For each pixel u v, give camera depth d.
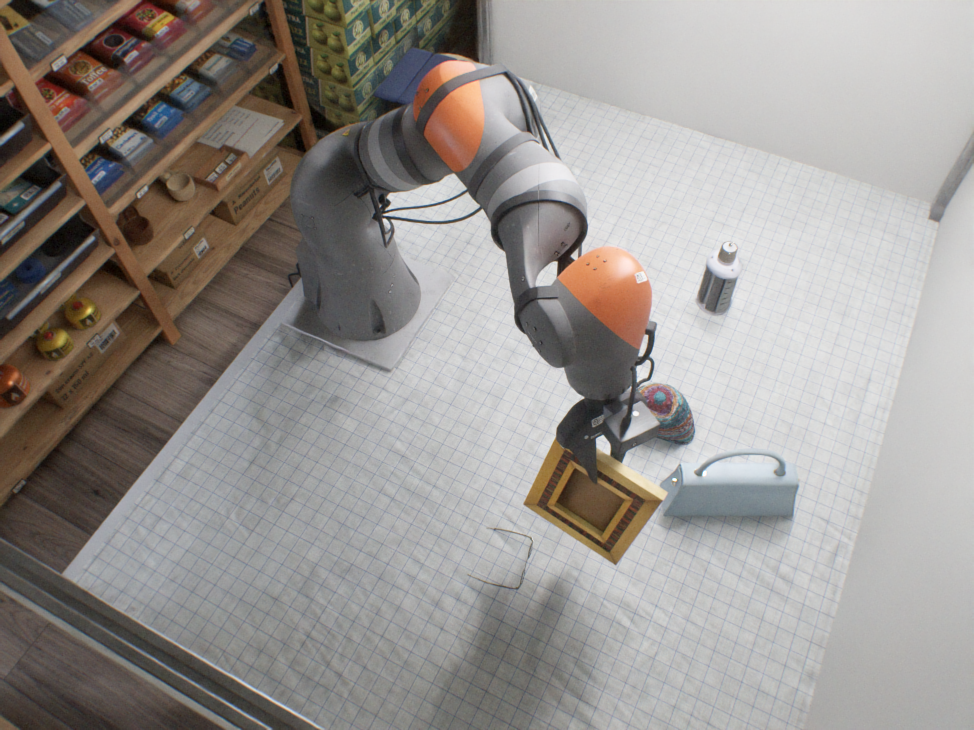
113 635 0.665
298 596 1.486
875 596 1.247
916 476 1.291
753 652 1.414
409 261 1.917
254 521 1.570
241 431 1.683
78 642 2.153
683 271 1.900
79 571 1.523
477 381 1.741
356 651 1.429
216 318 2.756
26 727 2.034
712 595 1.472
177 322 2.750
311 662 1.420
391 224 1.646
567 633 1.439
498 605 1.470
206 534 1.557
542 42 2.183
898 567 1.191
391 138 1.315
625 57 2.099
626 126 2.188
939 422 1.284
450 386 1.735
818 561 1.503
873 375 1.729
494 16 2.189
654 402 1.575
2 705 2.064
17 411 2.212
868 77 1.836
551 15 2.104
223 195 2.631
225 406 1.718
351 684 1.398
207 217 2.885
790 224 1.977
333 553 1.531
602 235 1.968
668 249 1.939
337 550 1.534
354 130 1.467
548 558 1.518
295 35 2.614
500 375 1.748
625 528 1.305
